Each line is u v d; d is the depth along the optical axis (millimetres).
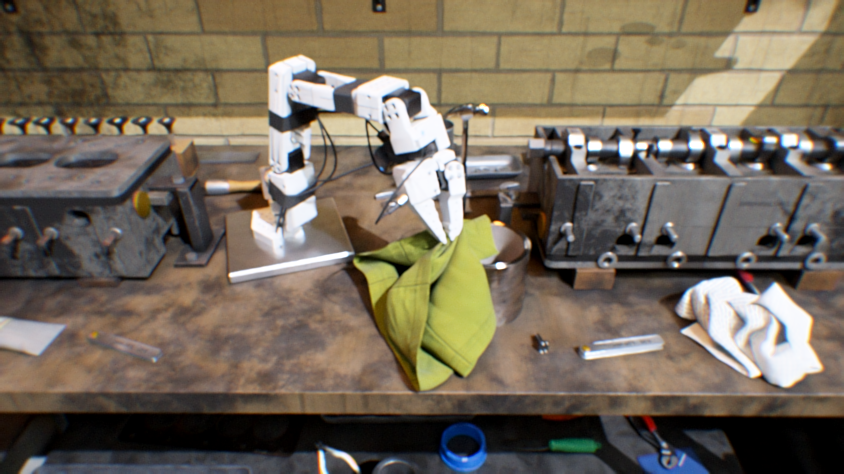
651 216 653
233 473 1120
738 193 634
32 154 734
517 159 1002
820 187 629
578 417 1299
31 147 747
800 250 687
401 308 602
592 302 691
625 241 715
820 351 619
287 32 1007
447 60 1034
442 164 590
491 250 642
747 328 600
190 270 748
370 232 828
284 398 575
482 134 1117
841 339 635
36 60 1039
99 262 703
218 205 897
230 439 1246
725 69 1040
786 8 978
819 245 680
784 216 657
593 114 1091
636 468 1186
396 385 578
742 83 1054
